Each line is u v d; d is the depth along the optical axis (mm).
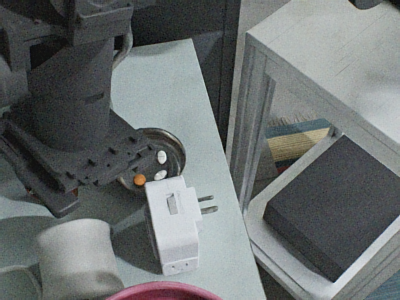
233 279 494
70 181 368
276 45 662
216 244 513
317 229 1159
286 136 1582
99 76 335
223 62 771
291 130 1595
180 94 610
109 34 291
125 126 406
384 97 617
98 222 461
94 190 545
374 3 427
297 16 689
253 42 676
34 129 383
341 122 643
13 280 496
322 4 700
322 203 1192
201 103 603
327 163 1247
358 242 1142
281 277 1215
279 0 1896
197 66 632
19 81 299
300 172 1348
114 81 621
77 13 266
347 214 1177
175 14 663
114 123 406
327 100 633
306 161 1365
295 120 1617
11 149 396
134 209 533
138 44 699
